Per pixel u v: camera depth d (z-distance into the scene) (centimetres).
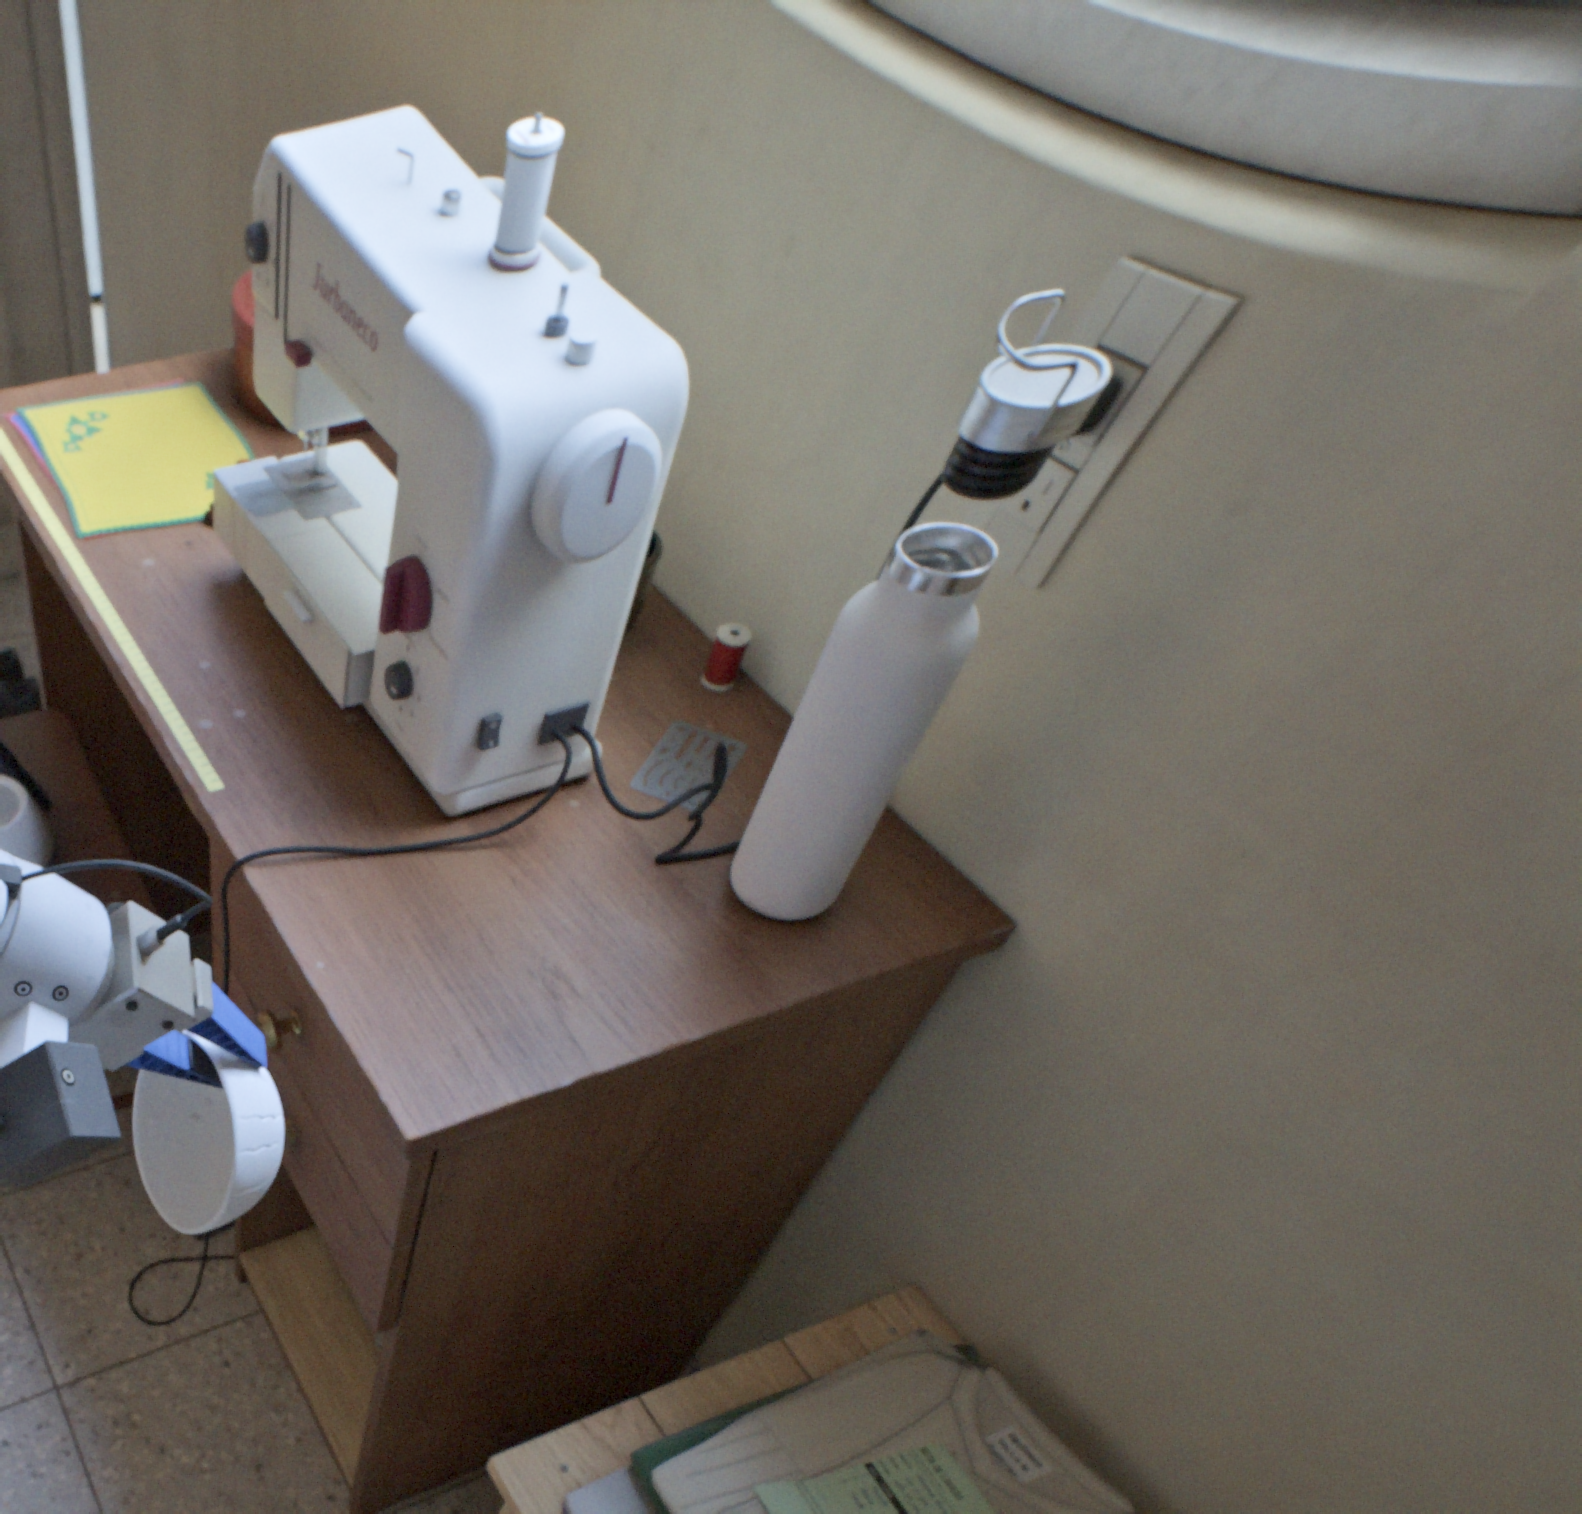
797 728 76.7
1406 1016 69.5
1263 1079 75.7
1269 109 70.8
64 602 142.3
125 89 180.6
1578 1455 71.9
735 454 96.4
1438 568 64.9
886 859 89.4
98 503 114.5
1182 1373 86.6
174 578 108.4
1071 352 63.2
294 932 85.3
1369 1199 73.5
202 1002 61.9
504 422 69.4
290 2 137.4
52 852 130.9
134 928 59.2
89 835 136.8
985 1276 99.4
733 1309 133.5
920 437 82.8
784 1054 89.9
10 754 129.1
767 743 96.5
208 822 92.7
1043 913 84.4
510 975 83.1
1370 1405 77.6
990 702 83.2
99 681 151.7
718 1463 90.2
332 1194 99.2
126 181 189.1
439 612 79.3
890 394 83.9
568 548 73.2
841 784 76.1
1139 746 75.9
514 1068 78.7
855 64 83.4
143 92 175.5
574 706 86.7
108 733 157.9
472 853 89.7
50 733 146.3
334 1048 87.1
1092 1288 90.7
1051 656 78.8
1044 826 82.4
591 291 75.0
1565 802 63.8
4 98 194.9
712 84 91.9
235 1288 157.2
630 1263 110.9
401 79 122.7
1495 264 64.1
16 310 212.5
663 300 99.0
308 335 86.7
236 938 100.9
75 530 112.1
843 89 83.9
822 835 79.2
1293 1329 79.3
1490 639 64.2
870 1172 107.4
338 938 85.0
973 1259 100.0
